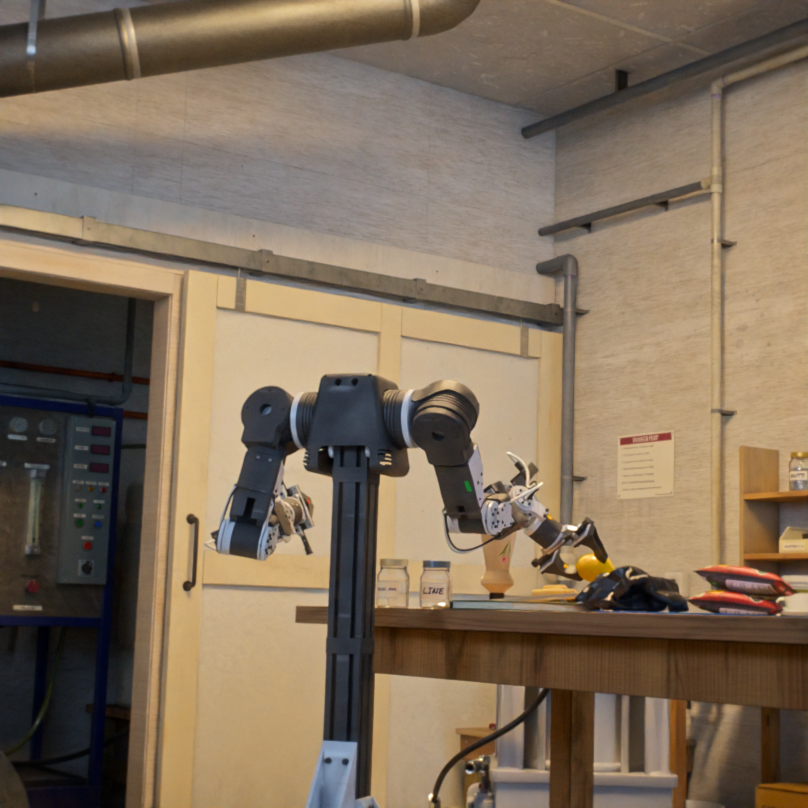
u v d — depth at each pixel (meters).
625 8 5.092
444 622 2.591
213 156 5.252
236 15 4.225
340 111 5.589
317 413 2.494
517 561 5.783
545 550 2.824
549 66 5.647
